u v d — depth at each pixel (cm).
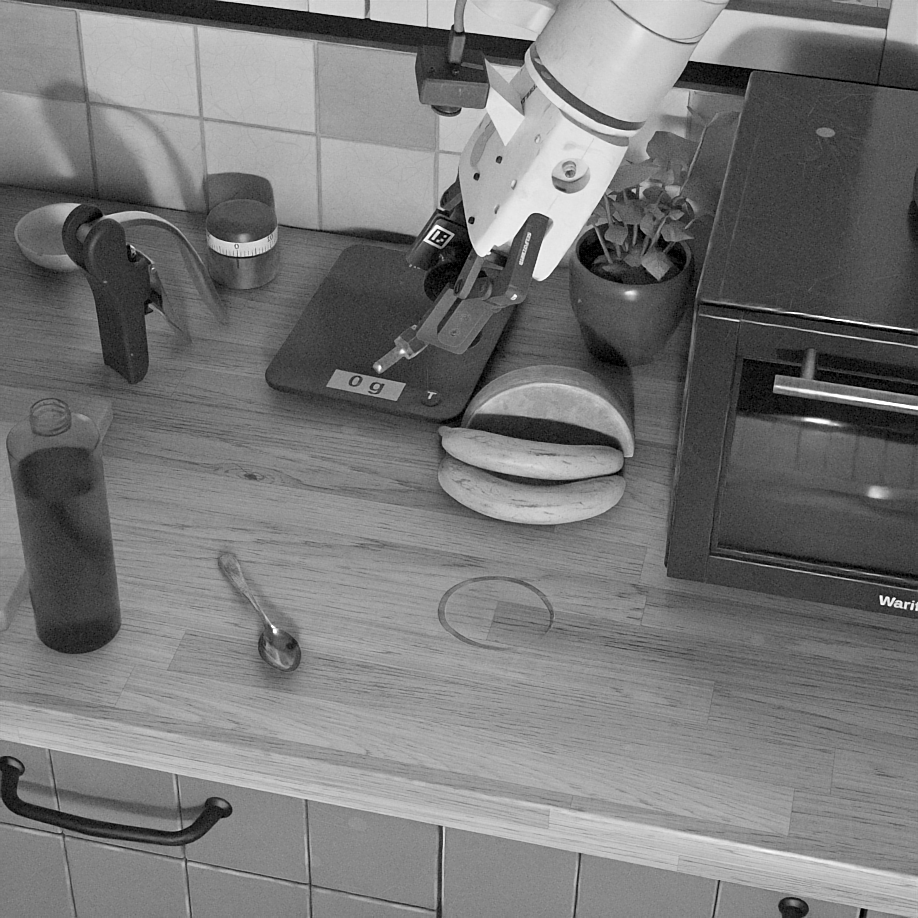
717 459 136.4
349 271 174.3
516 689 138.4
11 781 145.3
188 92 176.8
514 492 150.1
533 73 106.1
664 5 101.4
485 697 137.8
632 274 162.6
